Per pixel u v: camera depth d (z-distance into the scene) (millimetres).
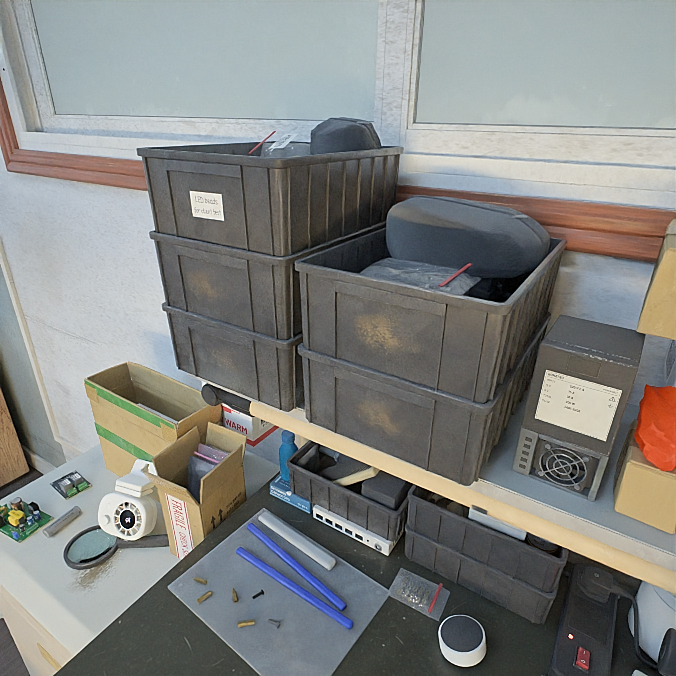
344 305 434
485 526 613
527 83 559
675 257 377
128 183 950
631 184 520
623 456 424
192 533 752
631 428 435
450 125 617
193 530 746
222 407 868
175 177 495
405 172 653
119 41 931
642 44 491
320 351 473
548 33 531
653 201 514
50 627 706
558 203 553
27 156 1120
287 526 729
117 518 824
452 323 380
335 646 582
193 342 585
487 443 445
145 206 977
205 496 718
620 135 525
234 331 528
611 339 407
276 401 541
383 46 622
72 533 848
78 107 1072
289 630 599
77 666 556
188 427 801
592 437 402
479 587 638
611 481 448
